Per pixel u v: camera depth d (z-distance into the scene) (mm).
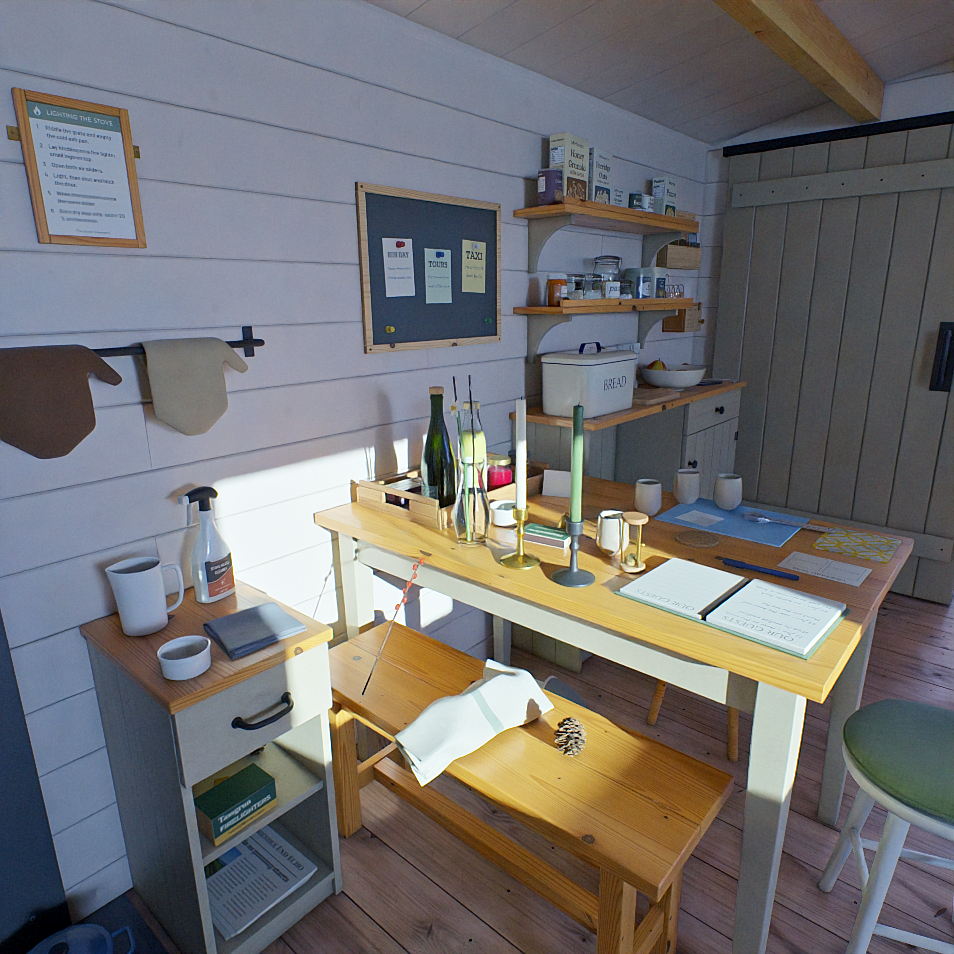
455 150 1840
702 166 3028
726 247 3025
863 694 2148
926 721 1234
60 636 1267
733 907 1406
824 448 2927
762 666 959
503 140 1983
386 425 1818
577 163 2111
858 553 1363
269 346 1504
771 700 1003
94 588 1301
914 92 2501
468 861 1527
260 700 1178
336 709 1496
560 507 1692
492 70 1899
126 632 1243
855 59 2206
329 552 1737
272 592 1621
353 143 1585
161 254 1293
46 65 1102
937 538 2699
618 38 1897
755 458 3138
